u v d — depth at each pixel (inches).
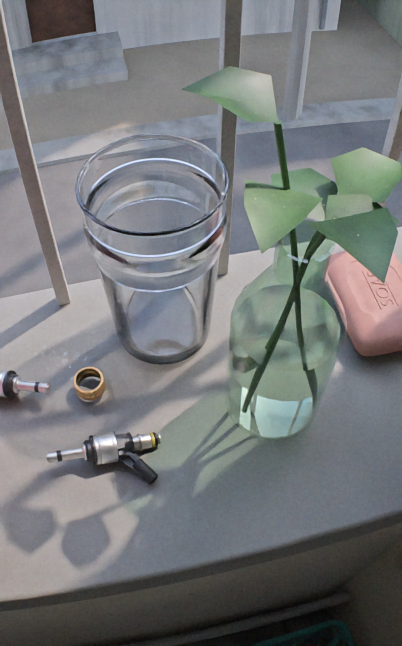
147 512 14.96
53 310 18.48
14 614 25.24
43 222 15.60
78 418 16.44
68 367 17.35
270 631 47.80
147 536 14.60
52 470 15.57
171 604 30.35
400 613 31.84
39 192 14.73
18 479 15.40
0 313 18.42
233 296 18.77
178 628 41.27
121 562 14.21
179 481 15.44
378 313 17.07
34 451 15.87
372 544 29.53
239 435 16.17
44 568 14.07
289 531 14.66
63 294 18.19
